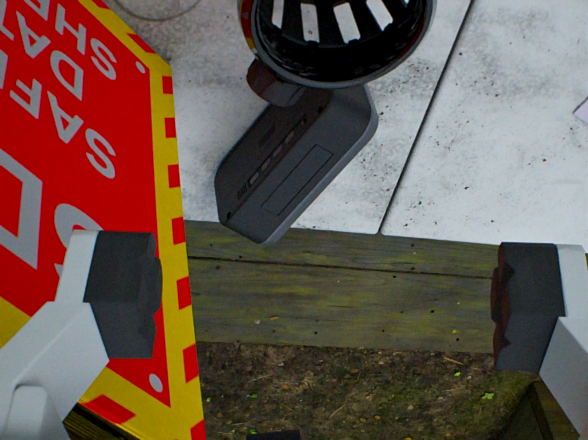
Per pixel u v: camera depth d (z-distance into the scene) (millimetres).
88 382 169
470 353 2162
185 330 458
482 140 712
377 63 525
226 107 647
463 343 2120
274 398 2139
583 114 707
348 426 2270
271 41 514
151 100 556
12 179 386
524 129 711
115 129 495
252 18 481
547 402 2247
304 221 741
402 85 661
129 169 488
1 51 426
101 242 165
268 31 517
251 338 1975
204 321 1911
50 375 156
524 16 633
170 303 458
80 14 524
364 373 2140
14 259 362
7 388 147
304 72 520
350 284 1912
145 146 518
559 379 167
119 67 537
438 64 652
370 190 729
